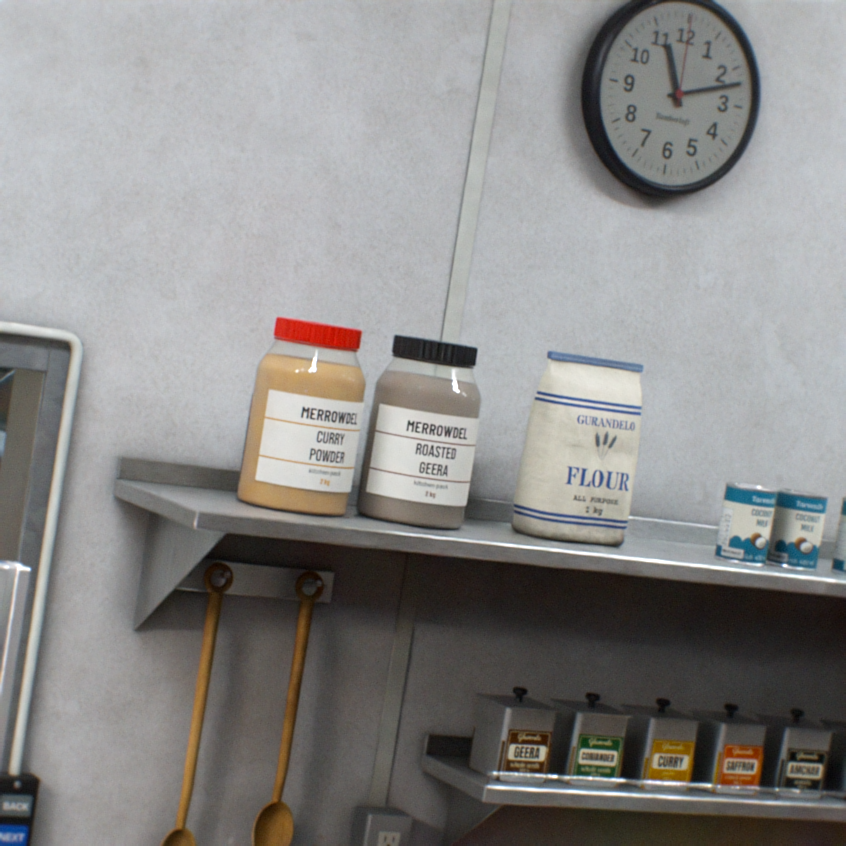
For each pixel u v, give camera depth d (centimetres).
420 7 353.4
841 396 395.2
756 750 374.8
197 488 343.9
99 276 336.3
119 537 342.1
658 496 381.6
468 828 364.6
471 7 357.1
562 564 339.9
